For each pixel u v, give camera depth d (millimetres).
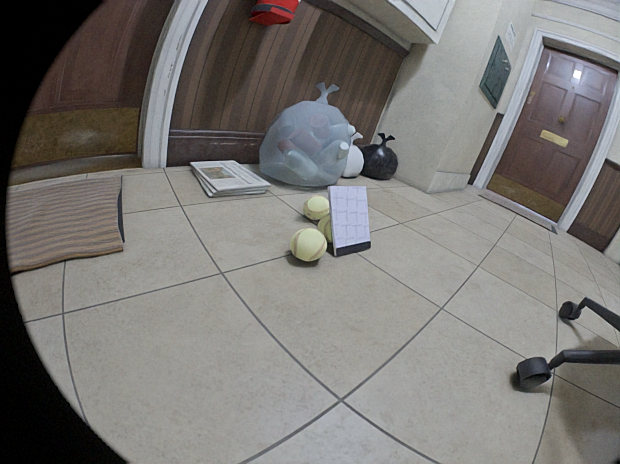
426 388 289
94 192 392
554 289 711
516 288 647
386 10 816
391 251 650
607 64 1359
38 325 99
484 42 998
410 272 579
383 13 857
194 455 109
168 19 444
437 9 912
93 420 69
